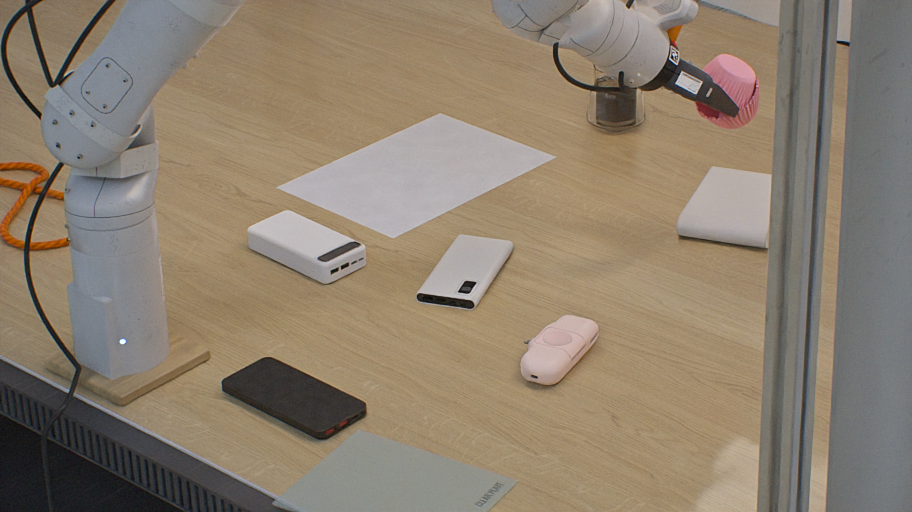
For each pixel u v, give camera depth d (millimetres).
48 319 2413
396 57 3054
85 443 2243
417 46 3088
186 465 2151
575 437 2172
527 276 2473
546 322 2379
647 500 2072
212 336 2370
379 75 2999
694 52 3043
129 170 2193
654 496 2077
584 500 2074
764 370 1602
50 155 2793
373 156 2767
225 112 2900
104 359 2264
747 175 2629
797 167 1509
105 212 2187
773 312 1575
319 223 2604
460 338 2352
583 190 2666
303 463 2143
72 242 2224
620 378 2270
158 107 2920
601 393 2245
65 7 3253
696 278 2459
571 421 2199
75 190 2207
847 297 1588
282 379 2260
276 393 2236
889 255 1605
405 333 2365
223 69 3030
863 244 1581
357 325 2383
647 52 2234
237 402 2247
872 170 1556
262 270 2502
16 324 2405
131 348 2264
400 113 2884
